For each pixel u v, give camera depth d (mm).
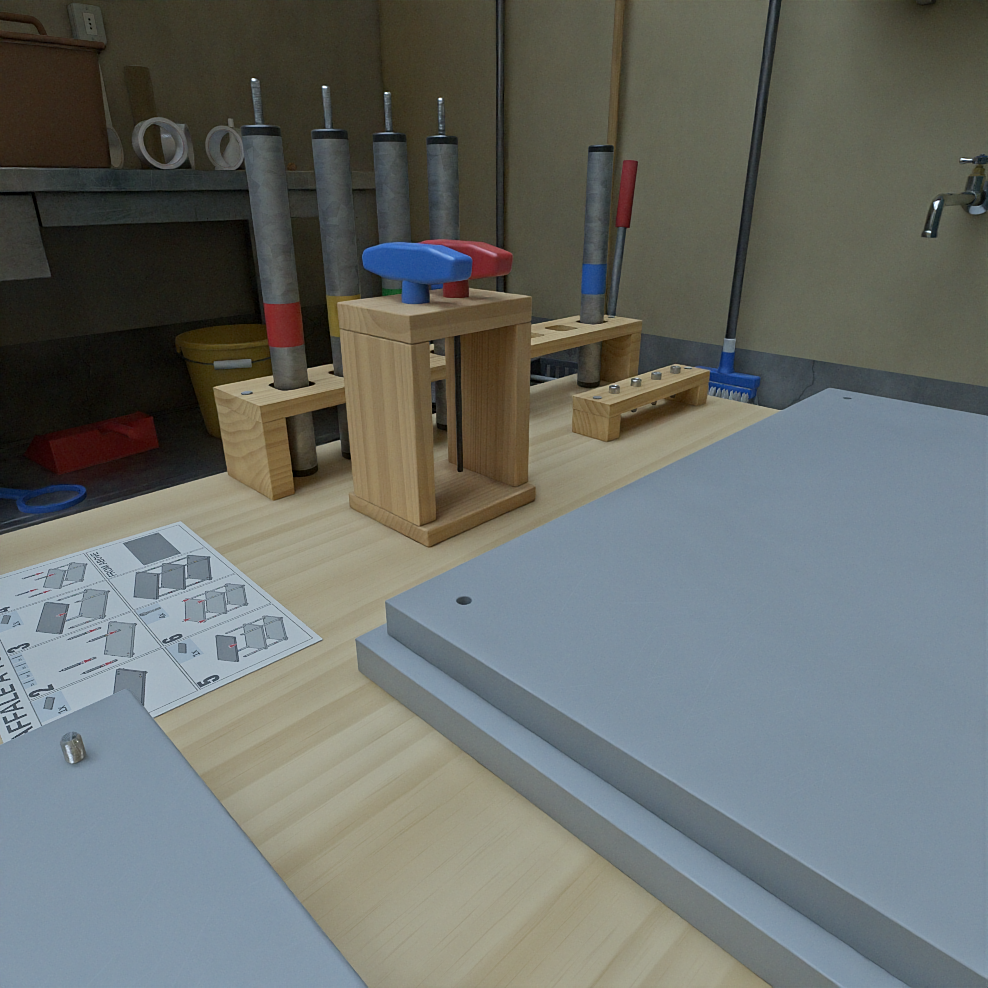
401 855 232
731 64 1572
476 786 258
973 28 1263
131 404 2095
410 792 256
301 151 2243
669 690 253
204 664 325
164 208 1444
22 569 407
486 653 273
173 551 426
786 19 1469
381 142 509
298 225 2307
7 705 300
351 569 406
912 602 305
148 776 214
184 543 436
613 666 265
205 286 2150
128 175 1348
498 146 2035
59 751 224
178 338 1825
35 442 1695
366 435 442
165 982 159
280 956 164
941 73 1314
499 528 454
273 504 490
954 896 179
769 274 1645
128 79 1761
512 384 457
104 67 1811
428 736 282
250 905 176
